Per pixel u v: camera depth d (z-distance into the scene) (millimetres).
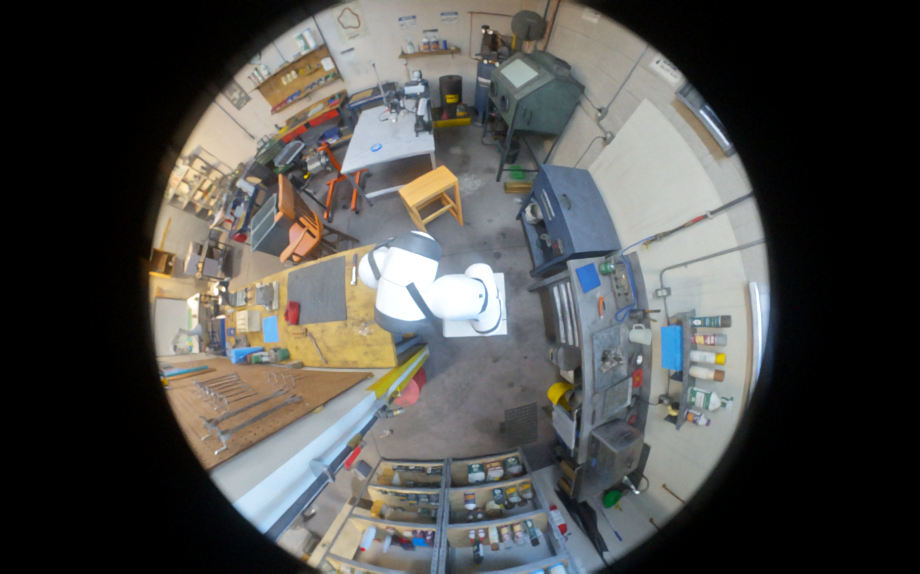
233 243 2048
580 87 664
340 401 458
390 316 313
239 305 927
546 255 1714
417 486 1392
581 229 1020
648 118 404
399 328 323
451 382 1721
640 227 816
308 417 320
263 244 1125
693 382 400
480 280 493
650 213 699
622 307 899
